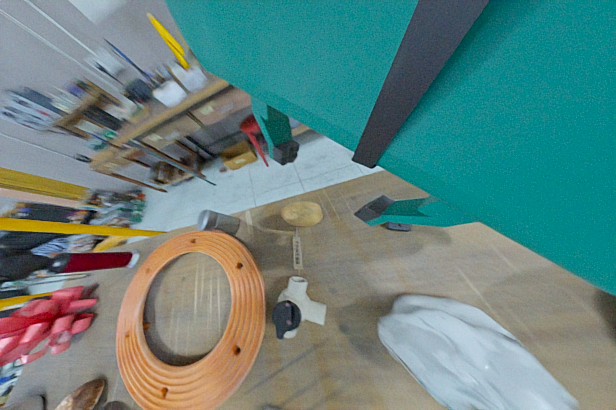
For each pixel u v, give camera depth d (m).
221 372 0.132
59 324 0.212
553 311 0.099
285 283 0.164
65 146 1.405
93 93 0.977
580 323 0.094
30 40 0.802
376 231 0.155
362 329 0.127
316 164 1.244
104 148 1.352
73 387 0.201
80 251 1.624
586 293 0.097
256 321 0.141
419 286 0.126
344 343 0.127
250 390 0.136
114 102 1.121
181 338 0.178
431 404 0.100
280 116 0.078
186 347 0.172
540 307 0.101
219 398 0.127
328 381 0.121
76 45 0.846
